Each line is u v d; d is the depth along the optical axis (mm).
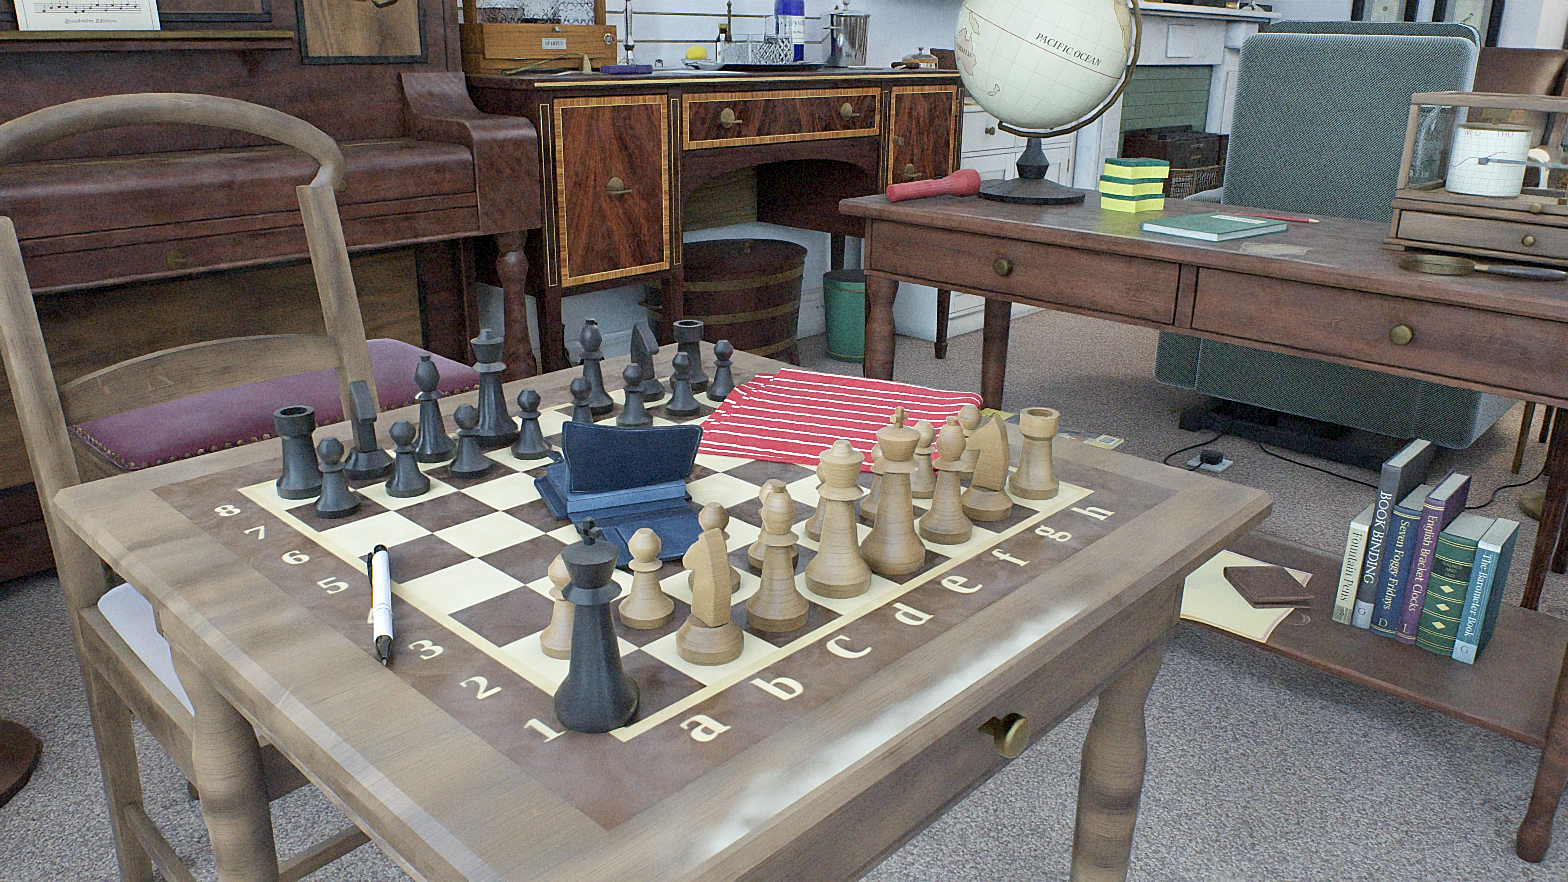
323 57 2246
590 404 927
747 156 2921
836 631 596
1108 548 698
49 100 1924
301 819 1526
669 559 670
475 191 2276
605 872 421
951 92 3474
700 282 3068
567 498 732
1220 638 2027
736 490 780
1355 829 1529
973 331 4152
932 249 1893
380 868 1439
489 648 575
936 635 593
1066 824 1539
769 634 592
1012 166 4065
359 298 2453
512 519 729
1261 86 2751
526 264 2425
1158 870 1452
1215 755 1691
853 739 505
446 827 444
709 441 866
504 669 556
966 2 1911
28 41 1844
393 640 581
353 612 608
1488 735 1740
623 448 713
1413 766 1664
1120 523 734
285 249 2017
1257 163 2801
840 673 557
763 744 500
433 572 655
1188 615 1731
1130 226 1731
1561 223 1420
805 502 762
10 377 1141
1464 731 1750
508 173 2314
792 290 3272
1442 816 1554
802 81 2972
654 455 726
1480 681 1555
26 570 2064
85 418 1193
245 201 1949
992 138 3934
